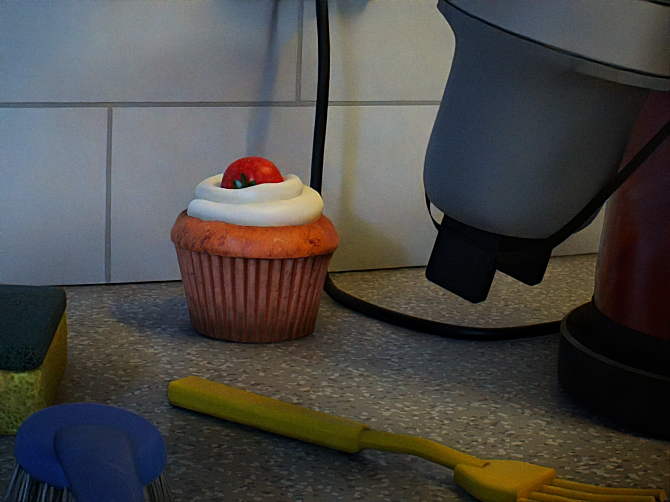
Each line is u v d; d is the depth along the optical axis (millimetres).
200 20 694
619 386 495
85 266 678
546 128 384
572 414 508
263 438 469
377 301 680
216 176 618
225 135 706
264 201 592
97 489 312
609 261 528
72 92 668
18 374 448
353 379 546
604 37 373
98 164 677
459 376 555
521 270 439
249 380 537
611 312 522
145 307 644
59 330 510
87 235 677
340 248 740
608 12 371
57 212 669
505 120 383
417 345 601
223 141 705
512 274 441
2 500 367
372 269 754
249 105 710
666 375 492
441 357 583
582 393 516
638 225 510
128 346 575
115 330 599
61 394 502
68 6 663
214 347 582
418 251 762
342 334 614
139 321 617
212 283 589
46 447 350
